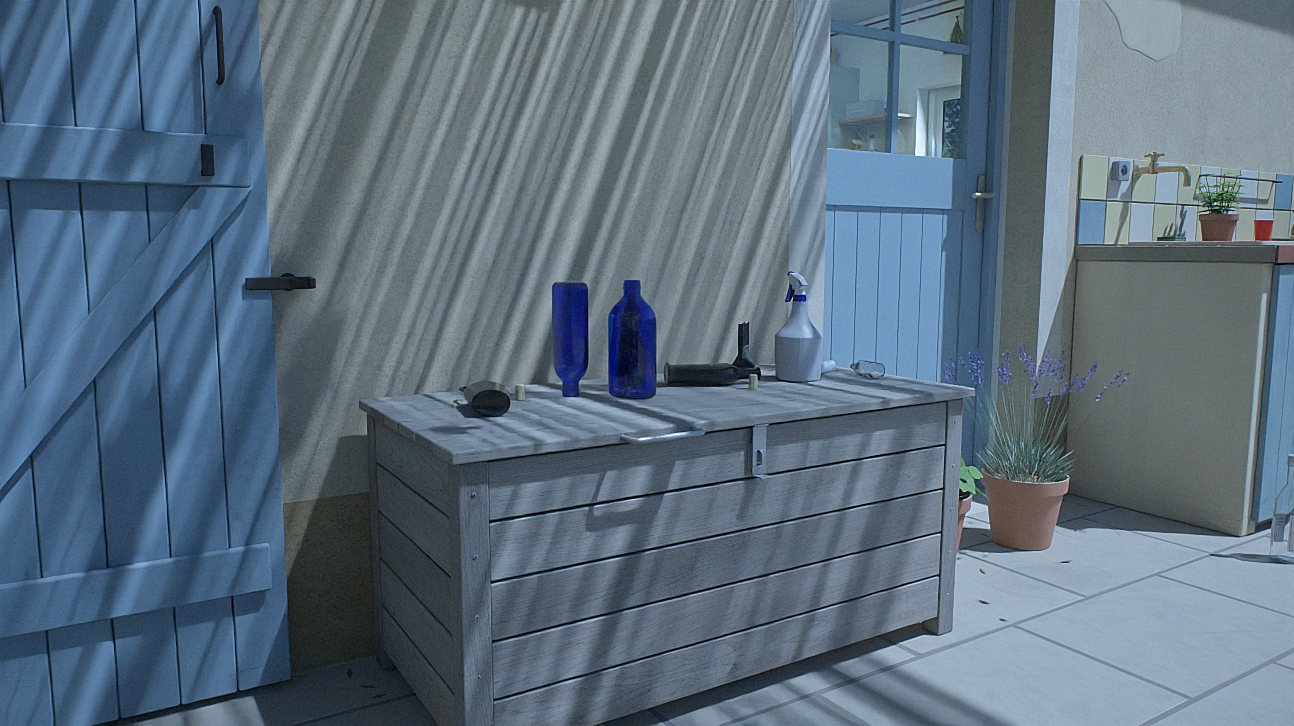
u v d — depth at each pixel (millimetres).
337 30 1724
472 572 1374
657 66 2109
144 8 1503
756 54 2257
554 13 1957
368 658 1880
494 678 1418
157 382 1574
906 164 2876
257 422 1667
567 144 2007
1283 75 3698
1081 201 3026
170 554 1623
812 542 1756
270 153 1684
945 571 1976
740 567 1665
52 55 1443
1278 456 2691
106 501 1550
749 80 2254
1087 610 2132
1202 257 2697
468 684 1390
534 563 1434
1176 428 2805
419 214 1846
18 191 1438
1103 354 2997
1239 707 1675
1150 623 2056
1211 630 2017
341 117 1745
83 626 1550
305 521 1788
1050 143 2921
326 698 1711
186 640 1641
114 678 1585
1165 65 3229
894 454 1859
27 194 1445
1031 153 2970
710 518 1615
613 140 2067
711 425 1567
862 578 1842
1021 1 2965
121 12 1486
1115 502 2992
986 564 2445
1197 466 2757
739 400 1776
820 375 2049
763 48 2267
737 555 1658
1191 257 2725
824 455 1749
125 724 1613
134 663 1599
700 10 2156
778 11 2280
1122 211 3160
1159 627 2034
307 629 1812
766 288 2353
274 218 1699
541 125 1969
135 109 1512
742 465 1641
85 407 1519
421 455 1510
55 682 1537
